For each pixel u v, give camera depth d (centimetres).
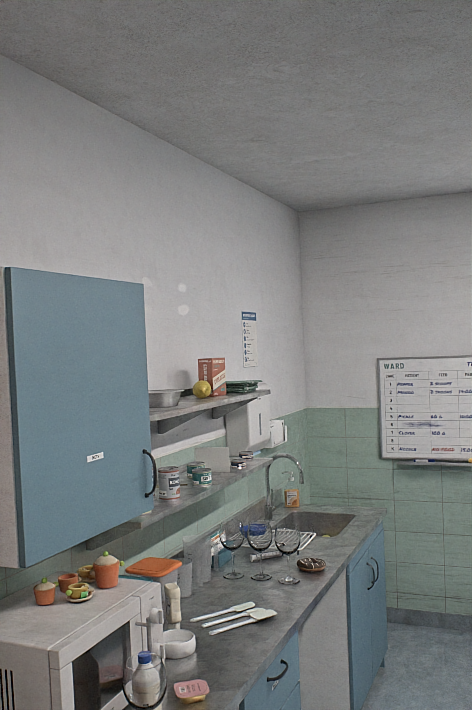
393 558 434.9
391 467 433.5
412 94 241.7
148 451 196.3
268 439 350.8
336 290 443.6
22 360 148.4
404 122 272.9
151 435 266.9
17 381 146.7
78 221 227.3
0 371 147.5
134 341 191.2
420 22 186.1
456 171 357.3
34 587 178.1
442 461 421.1
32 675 152.2
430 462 414.7
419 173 358.7
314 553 298.6
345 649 303.5
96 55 198.8
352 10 177.9
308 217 449.3
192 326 302.8
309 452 454.5
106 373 178.0
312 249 449.0
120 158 252.4
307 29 188.0
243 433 327.4
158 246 276.8
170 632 212.3
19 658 153.5
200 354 309.3
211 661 199.2
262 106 248.1
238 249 354.5
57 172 217.6
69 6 169.4
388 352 431.8
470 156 328.3
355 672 307.1
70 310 164.7
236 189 354.7
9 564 148.4
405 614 432.4
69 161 223.6
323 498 451.7
